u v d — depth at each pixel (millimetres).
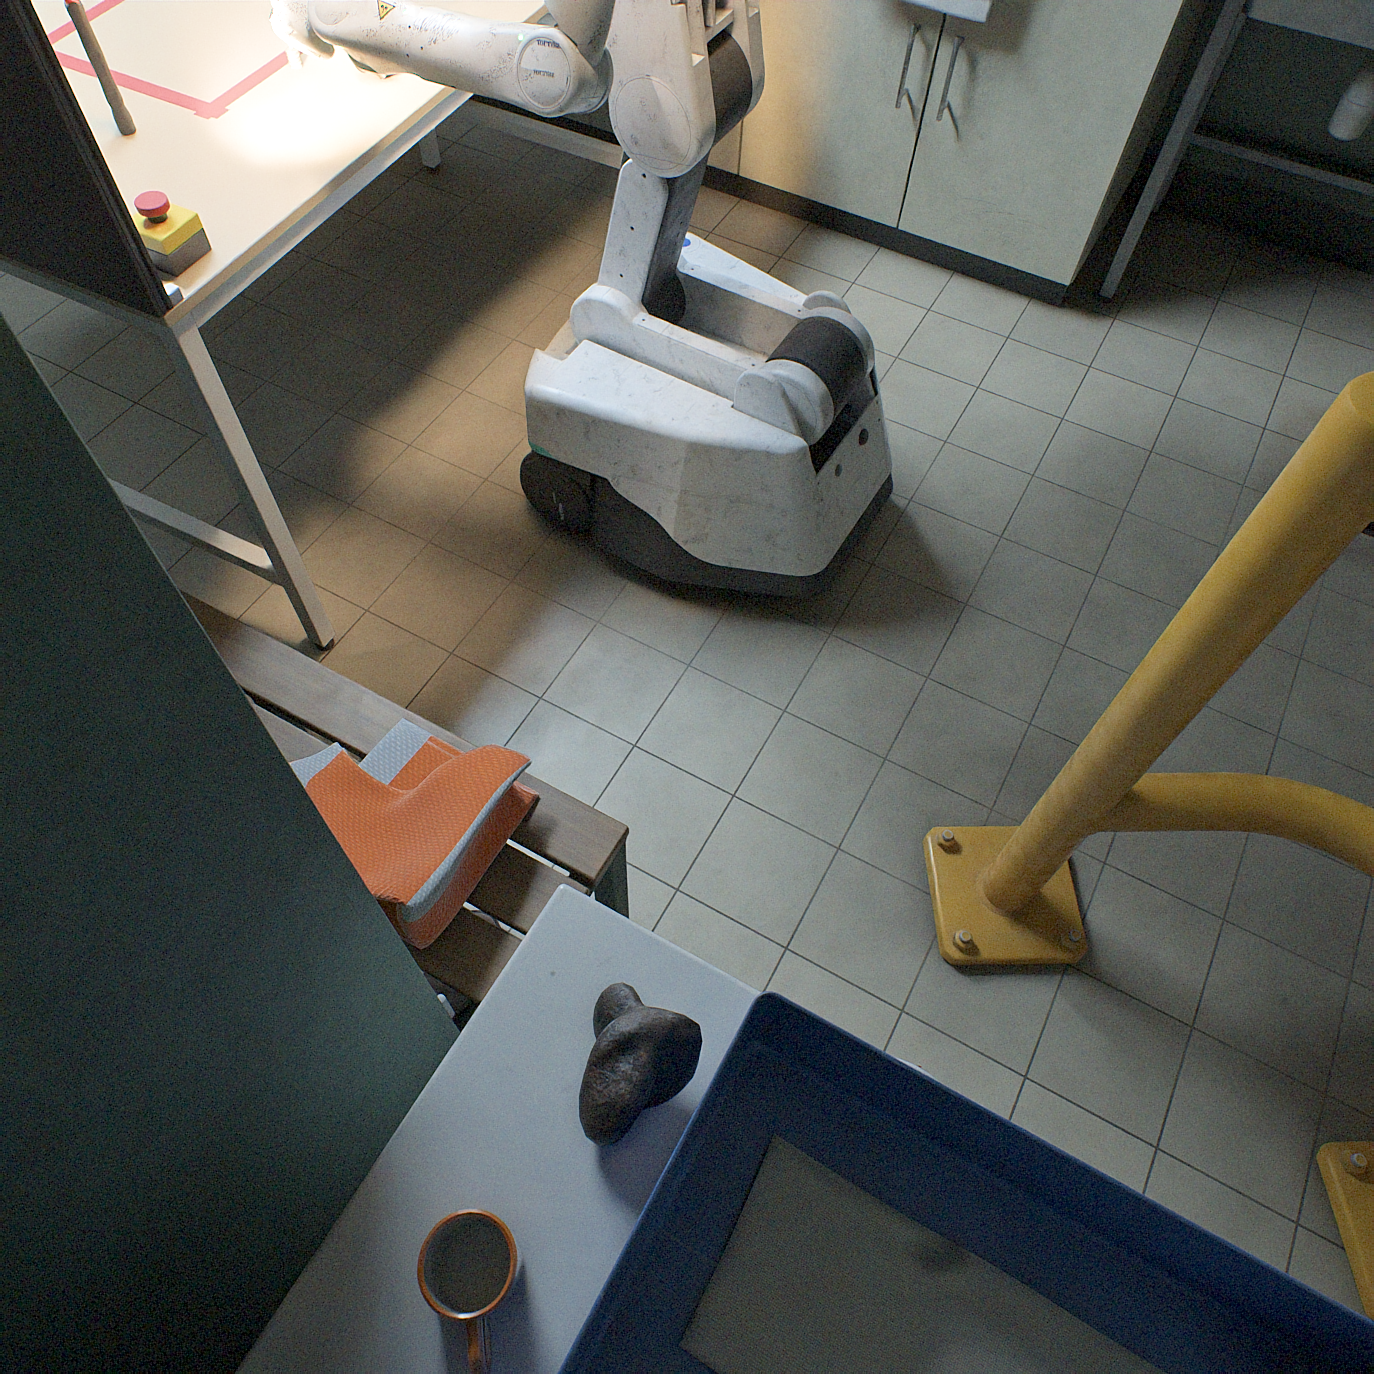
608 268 1758
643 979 766
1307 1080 1553
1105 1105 1530
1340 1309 557
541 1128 710
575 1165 698
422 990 964
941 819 1773
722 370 1745
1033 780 1816
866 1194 684
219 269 1327
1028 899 1607
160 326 1317
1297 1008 1610
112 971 528
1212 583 975
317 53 1311
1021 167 2248
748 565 1902
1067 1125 1514
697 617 1993
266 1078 743
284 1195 873
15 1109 507
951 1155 700
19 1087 503
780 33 2292
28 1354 619
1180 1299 658
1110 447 2253
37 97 1055
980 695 1908
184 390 2306
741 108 1507
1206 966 1643
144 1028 576
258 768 569
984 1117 614
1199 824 1365
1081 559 2084
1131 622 2002
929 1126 686
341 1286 659
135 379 2323
